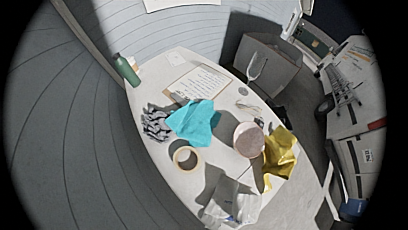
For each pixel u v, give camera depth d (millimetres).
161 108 398
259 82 1213
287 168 177
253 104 370
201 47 966
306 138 841
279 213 501
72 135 101
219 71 459
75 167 76
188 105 356
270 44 1507
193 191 262
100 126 237
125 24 316
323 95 1122
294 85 1303
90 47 246
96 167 137
